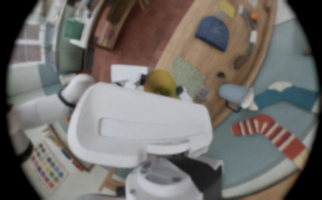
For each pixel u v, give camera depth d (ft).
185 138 0.212
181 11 2.291
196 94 1.292
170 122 0.222
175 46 1.025
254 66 0.747
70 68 3.209
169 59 1.132
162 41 3.255
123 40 3.406
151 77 0.349
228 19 0.570
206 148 0.267
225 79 1.080
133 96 0.210
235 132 0.738
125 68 1.525
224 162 0.692
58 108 0.293
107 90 0.178
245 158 0.436
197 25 0.794
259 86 0.638
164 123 0.210
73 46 2.512
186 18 0.769
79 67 4.100
